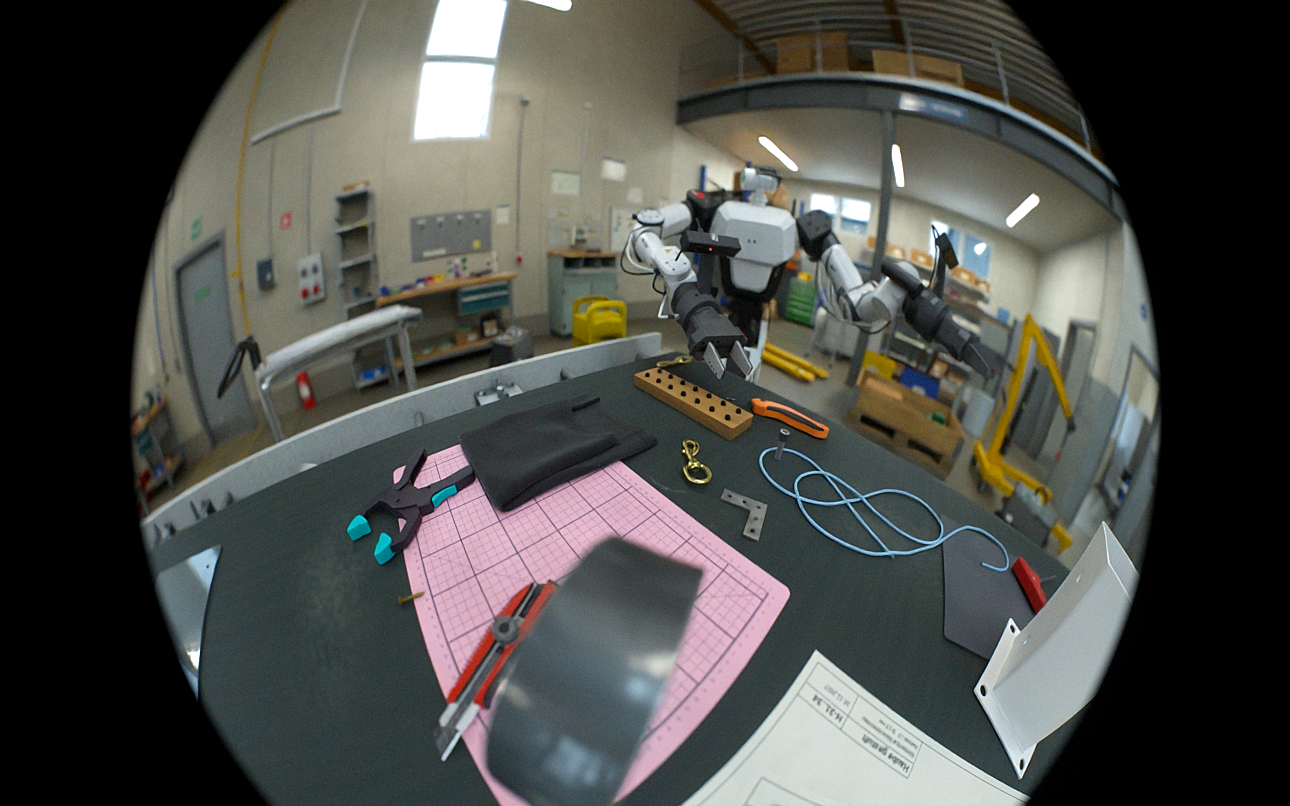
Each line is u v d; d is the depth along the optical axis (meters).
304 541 0.200
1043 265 1.720
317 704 0.079
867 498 0.369
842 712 0.146
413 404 0.549
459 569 0.245
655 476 0.400
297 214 1.269
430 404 0.579
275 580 0.138
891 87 1.595
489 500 0.330
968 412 2.552
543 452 0.392
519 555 0.273
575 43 2.388
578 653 0.081
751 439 0.492
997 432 1.504
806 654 0.198
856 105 2.005
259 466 0.275
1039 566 0.169
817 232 0.764
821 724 0.143
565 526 0.313
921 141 1.935
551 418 0.474
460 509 0.310
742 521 0.338
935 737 0.090
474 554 0.263
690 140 4.333
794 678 0.182
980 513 0.310
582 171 3.440
